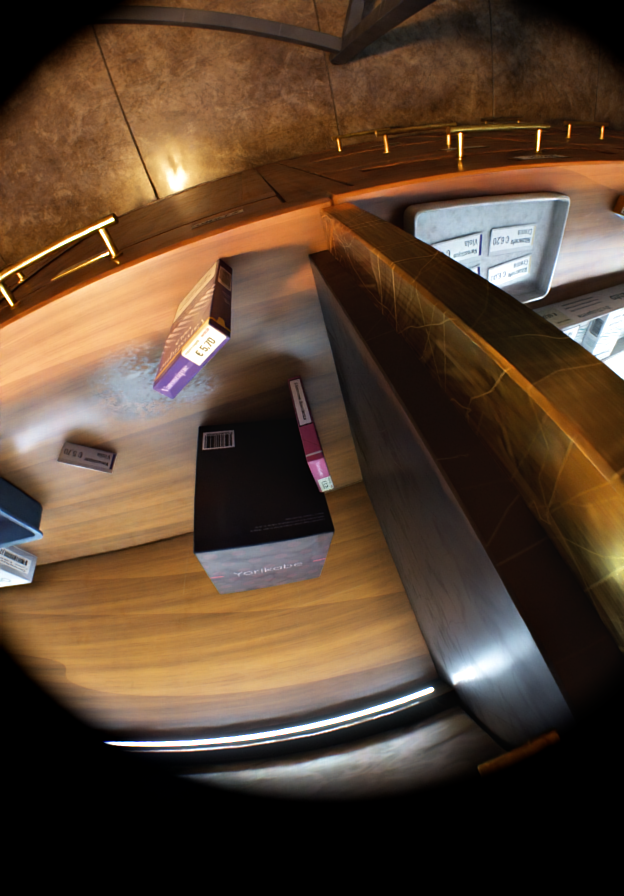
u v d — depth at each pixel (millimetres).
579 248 292
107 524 381
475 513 72
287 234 215
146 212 561
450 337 87
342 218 177
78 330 210
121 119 664
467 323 79
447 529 93
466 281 96
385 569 366
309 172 399
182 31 564
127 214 715
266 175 495
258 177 488
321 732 171
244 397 301
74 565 419
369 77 763
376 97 807
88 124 638
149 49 569
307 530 237
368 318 147
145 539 430
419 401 103
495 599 66
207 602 364
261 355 276
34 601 368
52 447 271
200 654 312
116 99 625
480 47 738
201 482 257
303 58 692
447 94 834
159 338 237
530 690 53
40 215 736
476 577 76
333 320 208
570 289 330
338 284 180
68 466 294
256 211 219
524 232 257
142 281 205
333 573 374
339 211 192
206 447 288
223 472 269
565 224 242
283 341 273
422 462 100
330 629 322
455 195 226
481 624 81
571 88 859
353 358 176
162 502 377
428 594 171
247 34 557
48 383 228
